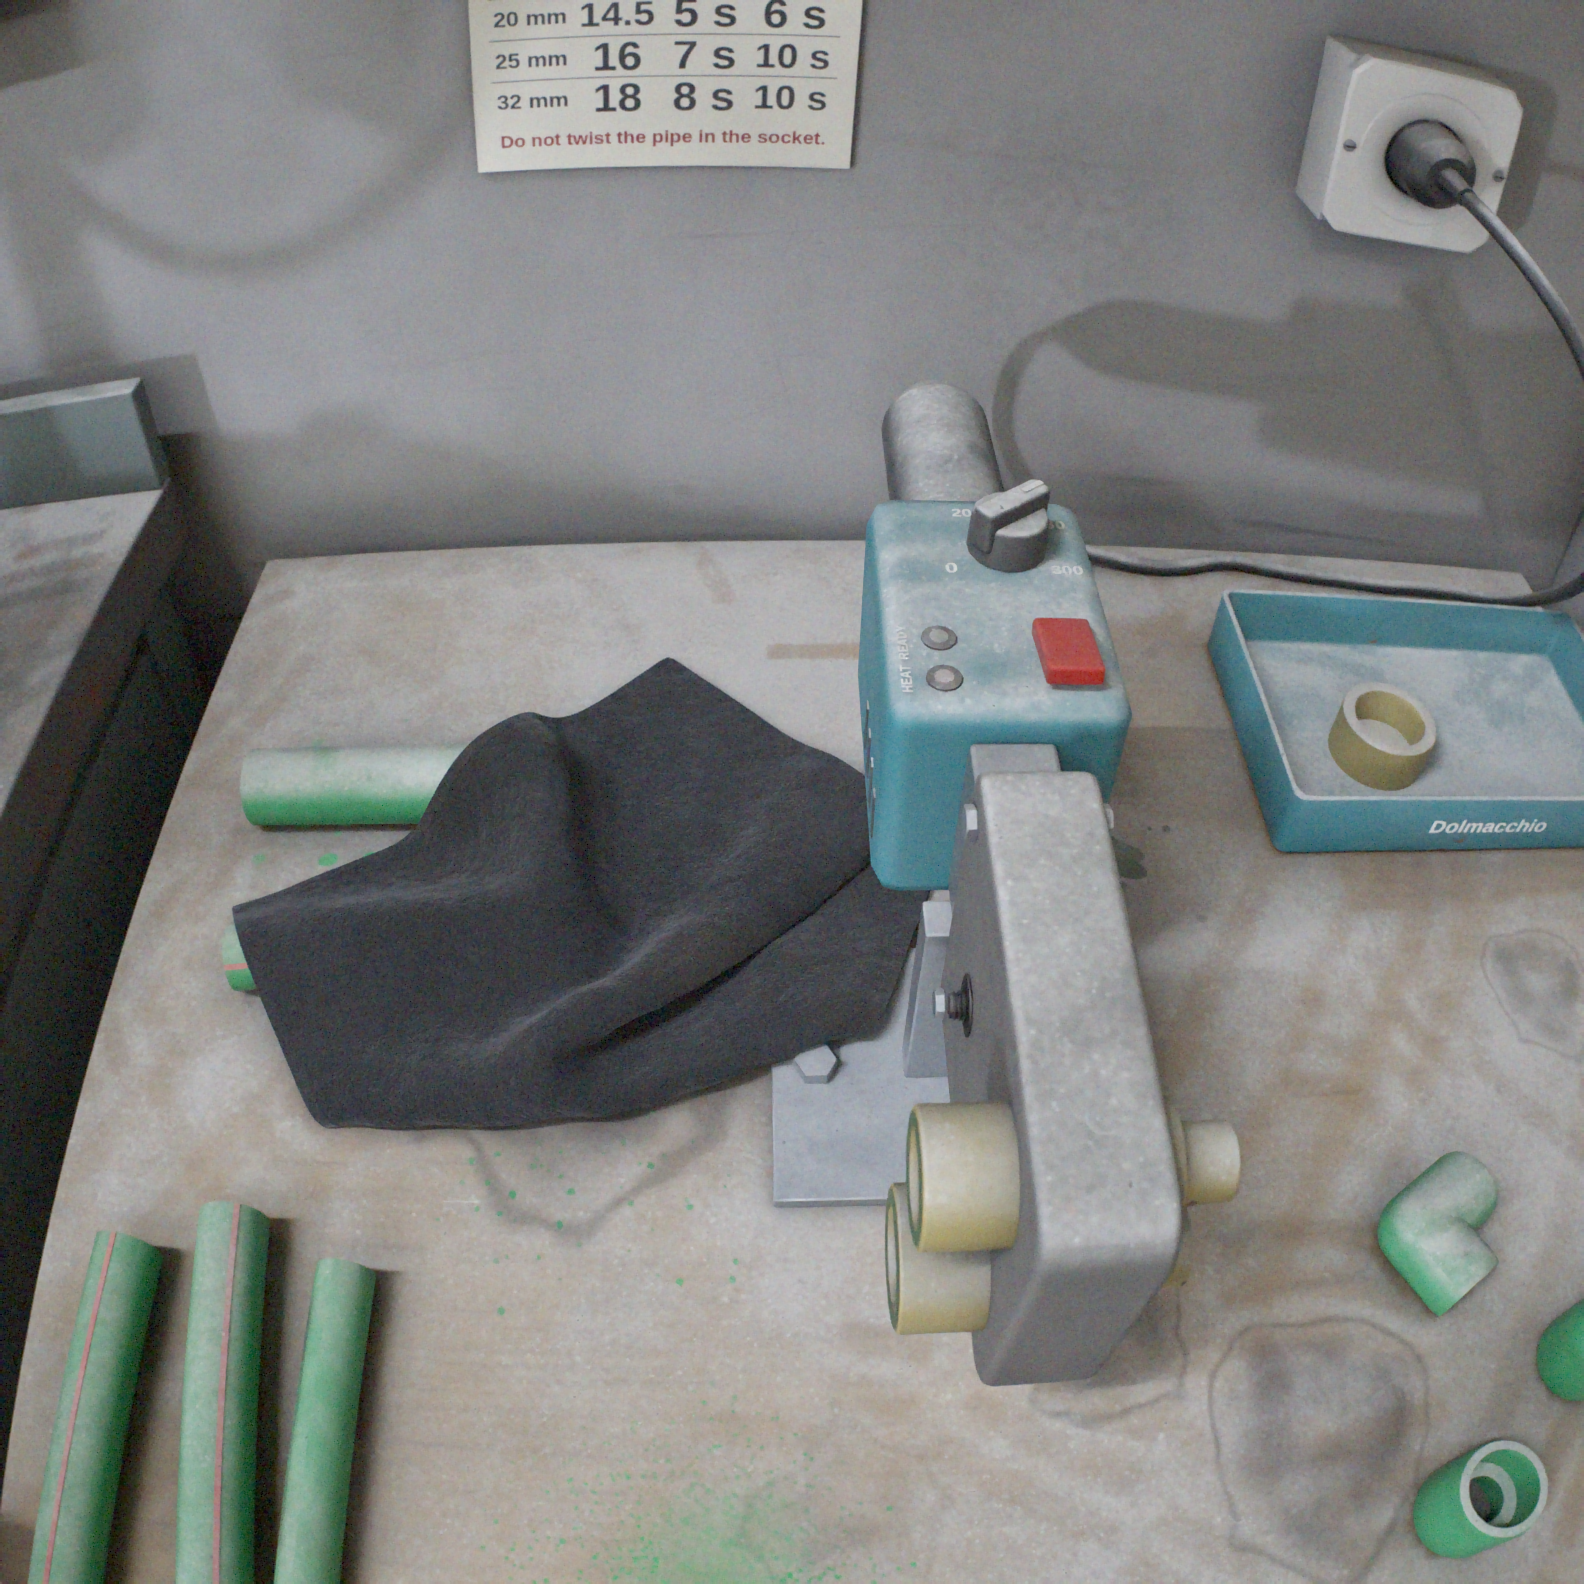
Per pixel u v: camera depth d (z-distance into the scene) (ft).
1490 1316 1.272
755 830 1.654
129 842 1.928
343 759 1.609
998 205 1.714
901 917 1.598
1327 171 1.539
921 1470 1.172
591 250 1.738
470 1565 1.077
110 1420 1.069
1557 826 1.686
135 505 1.828
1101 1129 0.817
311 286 1.728
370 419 1.927
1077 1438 1.196
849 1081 1.440
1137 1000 0.883
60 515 1.817
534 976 1.485
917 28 1.497
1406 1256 1.261
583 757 1.716
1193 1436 1.196
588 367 1.894
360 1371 1.169
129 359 1.774
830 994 1.477
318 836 1.657
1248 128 1.607
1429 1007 1.547
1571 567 2.194
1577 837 1.708
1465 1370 1.231
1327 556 2.235
